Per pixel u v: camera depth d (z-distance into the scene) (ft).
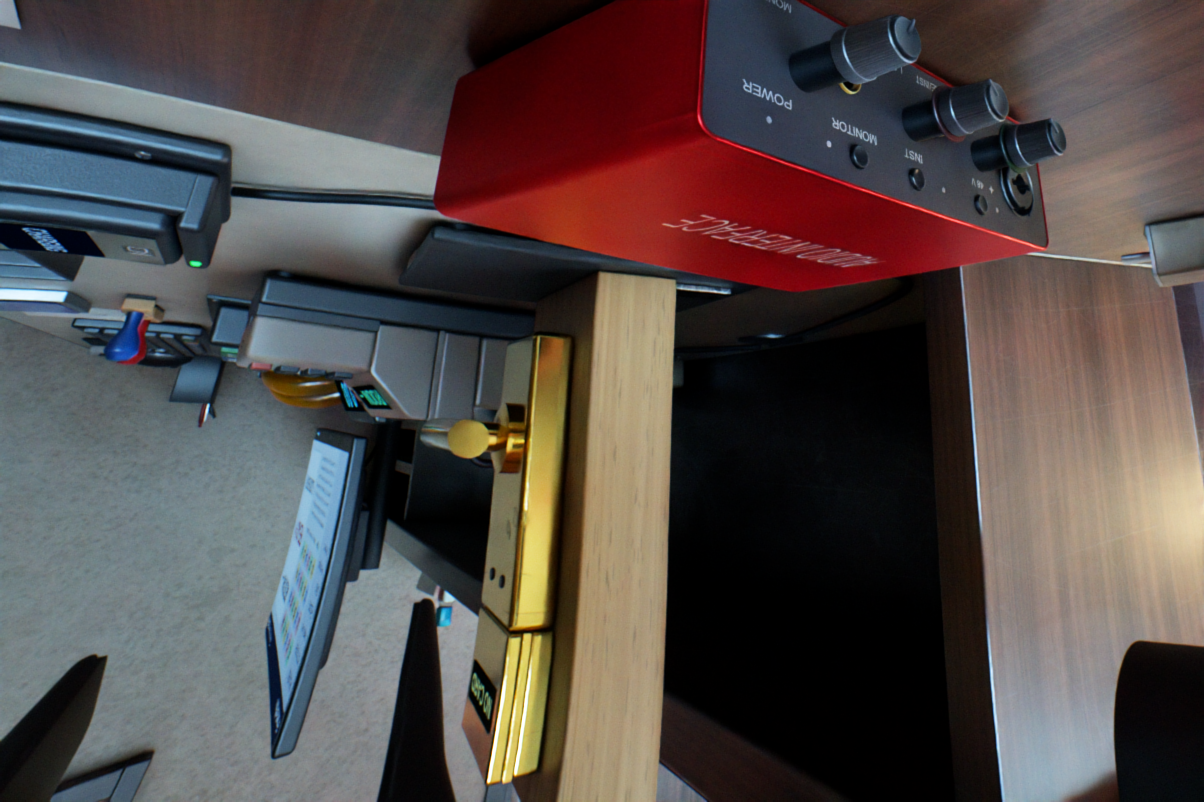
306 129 0.856
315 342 1.623
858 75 0.539
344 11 0.618
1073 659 1.075
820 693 1.448
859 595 2.025
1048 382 1.326
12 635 3.851
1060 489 1.225
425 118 0.820
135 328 2.135
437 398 1.728
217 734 4.057
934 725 1.271
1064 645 1.079
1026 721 0.985
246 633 4.267
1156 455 1.390
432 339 1.787
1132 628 1.164
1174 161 1.001
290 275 1.678
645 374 1.263
